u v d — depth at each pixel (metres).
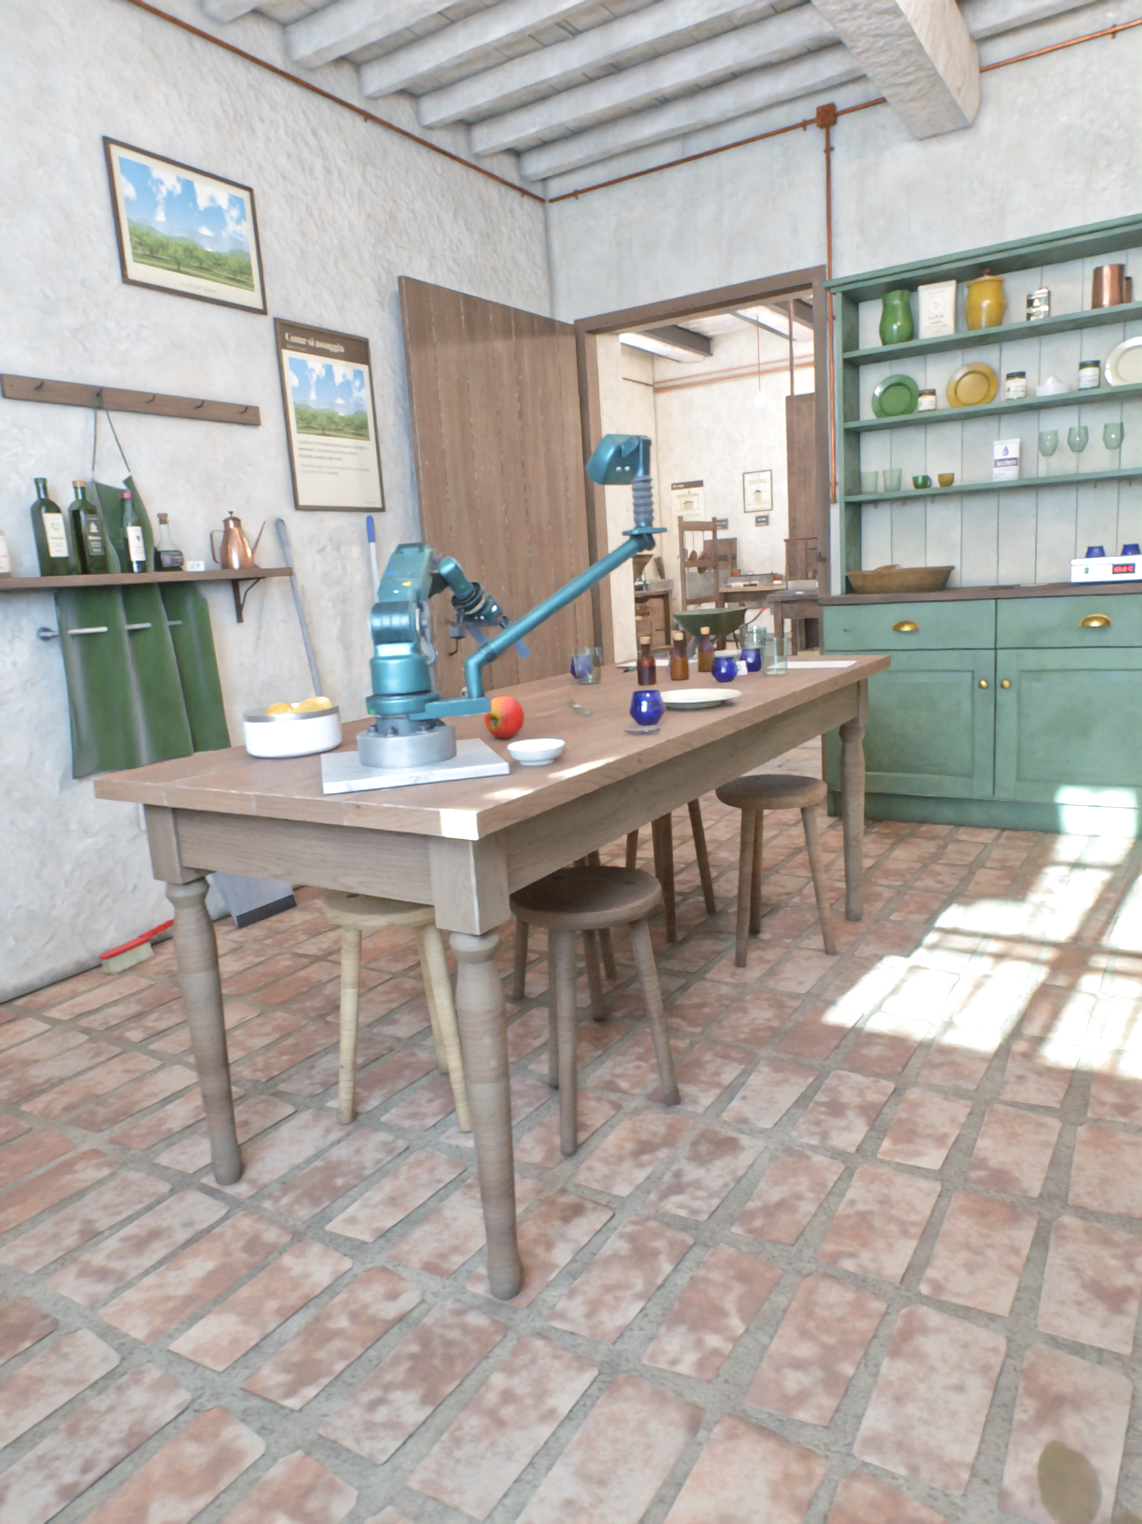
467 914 1.338
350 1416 1.284
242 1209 1.736
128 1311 1.501
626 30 3.436
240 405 3.255
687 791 1.871
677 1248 1.560
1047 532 3.821
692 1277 1.495
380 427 3.830
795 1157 1.776
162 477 3.051
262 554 3.384
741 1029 2.278
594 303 4.645
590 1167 1.788
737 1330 1.386
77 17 2.765
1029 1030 2.184
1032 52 3.546
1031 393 3.759
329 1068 2.220
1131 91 3.438
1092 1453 1.164
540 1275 1.520
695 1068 2.114
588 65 3.561
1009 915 2.869
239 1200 1.762
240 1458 1.233
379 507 3.826
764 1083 2.034
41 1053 2.390
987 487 3.703
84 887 2.898
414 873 1.386
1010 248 3.486
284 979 2.748
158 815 1.662
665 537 14.429
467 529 4.082
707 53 3.631
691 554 10.892
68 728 2.836
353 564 3.742
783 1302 1.435
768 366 13.174
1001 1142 1.781
